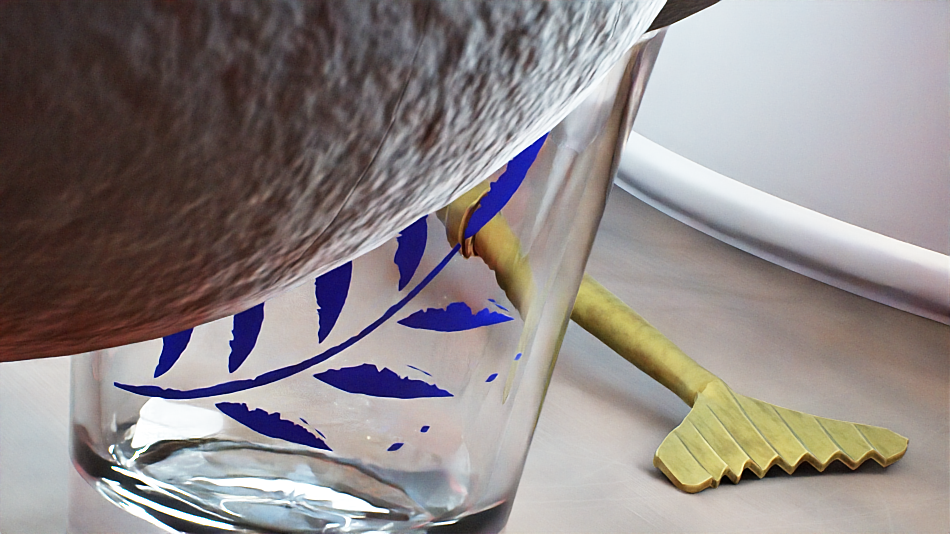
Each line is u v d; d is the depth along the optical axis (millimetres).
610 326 306
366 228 71
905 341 350
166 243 66
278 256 69
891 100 364
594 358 316
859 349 342
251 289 70
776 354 332
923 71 360
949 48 358
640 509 265
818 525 270
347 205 69
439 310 192
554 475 271
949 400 325
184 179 65
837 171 371
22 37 61
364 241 72
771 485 280
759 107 382
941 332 358
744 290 362
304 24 64
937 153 360
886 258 365
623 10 73
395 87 67
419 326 192
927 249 363
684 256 375
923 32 360
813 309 358
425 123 69
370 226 71
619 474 275
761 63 381
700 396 291
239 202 66
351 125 67
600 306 308
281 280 71
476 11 68
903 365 338
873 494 283
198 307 70
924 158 362
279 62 64
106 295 67
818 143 373
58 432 257
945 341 354
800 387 319
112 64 62
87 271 66
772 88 379
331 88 66
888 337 350
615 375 310
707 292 357
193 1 62
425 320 192
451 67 68
